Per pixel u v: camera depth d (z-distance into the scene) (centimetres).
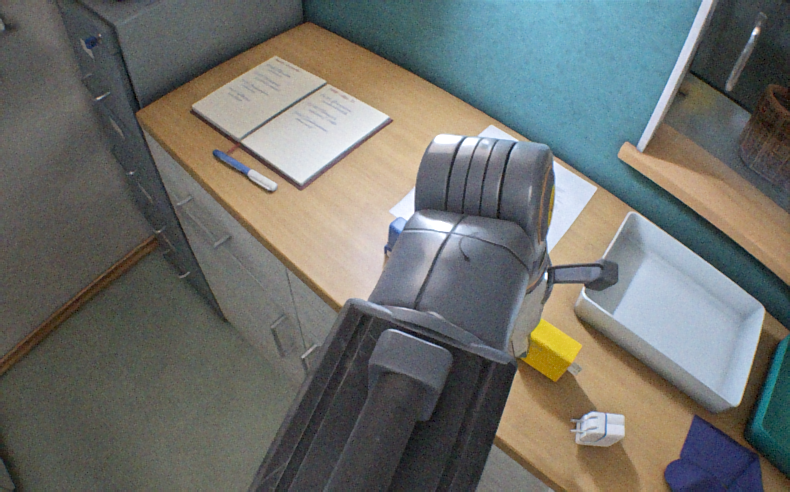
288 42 96.5
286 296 76.9
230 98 82.0
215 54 90.4
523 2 65.2
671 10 49.9
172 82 86.2
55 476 116.9
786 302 58.8
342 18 95.1
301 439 15.2
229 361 147.6
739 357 55.9
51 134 112.0
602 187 76.1
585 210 72.2
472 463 14.9
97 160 130.6
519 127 81.5
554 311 61.3
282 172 72.7
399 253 21.3
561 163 78.1
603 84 64.5
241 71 89.6
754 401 53.2
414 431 15.5
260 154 74.2
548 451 50.3
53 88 104.8
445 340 17.4
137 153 103.1
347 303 18.3
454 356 17.1
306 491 14.1
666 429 51.5
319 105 81.9
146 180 113.3
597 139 71.3
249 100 81.7
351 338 17.4
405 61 90.9
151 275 164.4
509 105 80.1
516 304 20.6
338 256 64.9
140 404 135.8
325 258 64.6
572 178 76.1
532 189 22.1
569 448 50.5
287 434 15.2
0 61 87.1
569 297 62.7
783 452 44.2
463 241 20.5
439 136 25.6
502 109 81.8
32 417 127.1
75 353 143.2
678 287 64.0
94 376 139.3
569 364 50.9
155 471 123.7
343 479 11.2
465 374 16.7
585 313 58.9
